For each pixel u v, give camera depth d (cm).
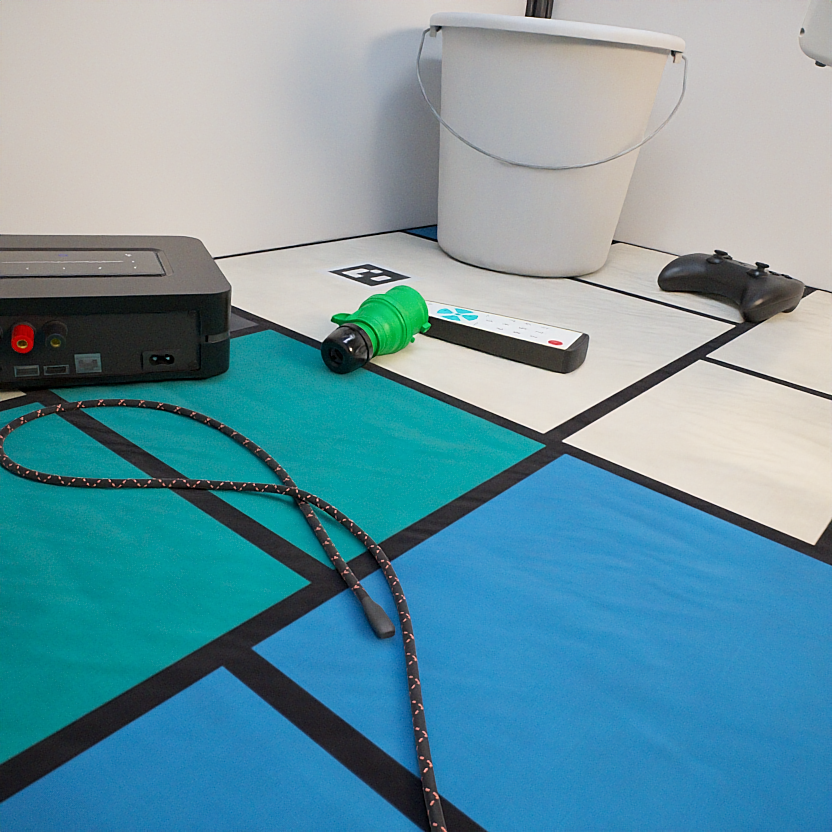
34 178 69.7
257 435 50.1
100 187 74.7
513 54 82.0
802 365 74.0
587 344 67.2
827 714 32.5
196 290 53.6
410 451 50.2
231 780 26.8
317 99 91.5
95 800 25.6
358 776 27.5
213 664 31.6
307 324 70.6
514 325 69.5
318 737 28.8
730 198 107.8
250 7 80.4
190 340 54.7
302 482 45.3
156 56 74.5
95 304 50.6
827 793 28.8
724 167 107.2
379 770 27.8
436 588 37.6
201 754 27.7
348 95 95.0
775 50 99.3
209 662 31.7
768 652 35.7
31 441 46.5
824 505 49.1
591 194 89.3
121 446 47.0
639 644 35.3
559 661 33.8
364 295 80.5
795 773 29.5
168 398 53.7
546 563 40.4
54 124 69.4
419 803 26.7
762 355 75.5
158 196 79.9
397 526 42.1
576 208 89.5
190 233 84.4
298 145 91.7
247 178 87.7
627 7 109.4
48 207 71.6
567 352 64.5
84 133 71.7
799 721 32.0
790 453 55.7
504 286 89.2
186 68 77.3
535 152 85.9
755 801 28.2
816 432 59.6
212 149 82.9
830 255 101.9
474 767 28.3
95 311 50.8
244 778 26.9
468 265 96.5
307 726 29.3
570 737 30.0
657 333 78.6
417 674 31.6
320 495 44.2
